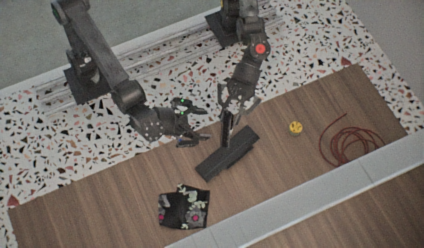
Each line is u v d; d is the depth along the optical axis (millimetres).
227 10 1779
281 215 662
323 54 1875
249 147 1705
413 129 1747
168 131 1461
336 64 1857
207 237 651
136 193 1657
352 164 691
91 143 1734
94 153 1719
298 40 1902
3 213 1635
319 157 1704
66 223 1618
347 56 1871
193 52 1860
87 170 1694
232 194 1653
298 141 1729
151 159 1706
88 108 1790
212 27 1898
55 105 1774
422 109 1778
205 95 1808
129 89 1388
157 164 1698
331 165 1692
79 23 1409
